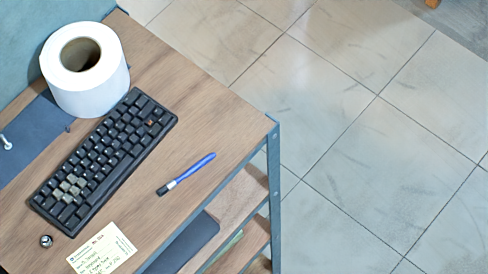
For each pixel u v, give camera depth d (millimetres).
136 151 1409
